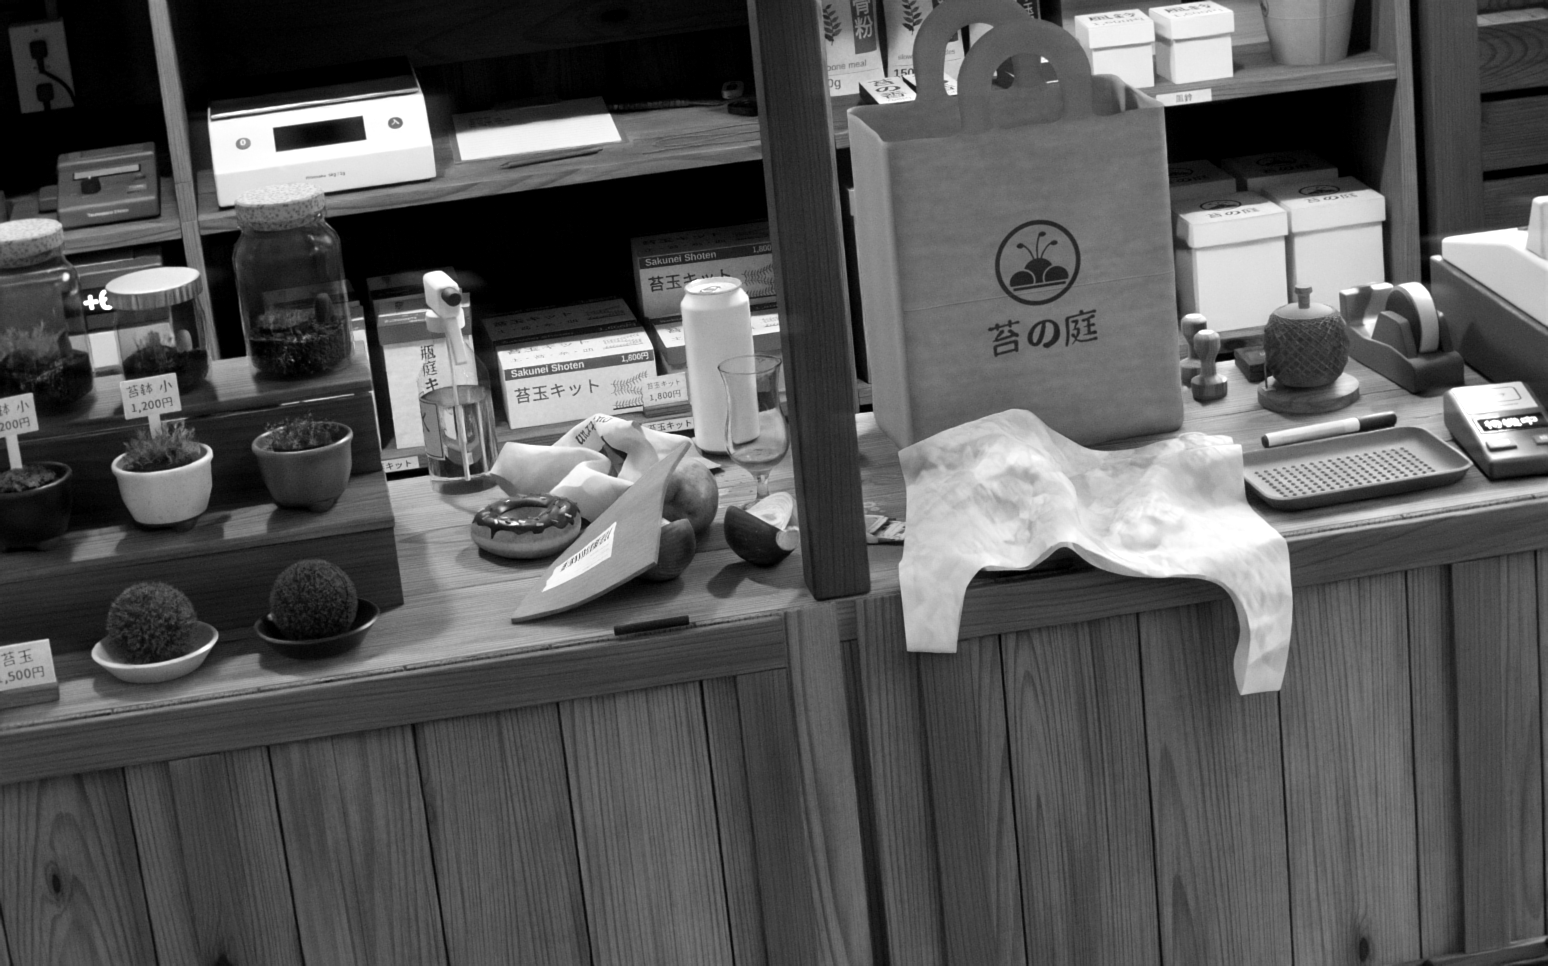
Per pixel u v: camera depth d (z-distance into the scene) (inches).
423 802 110.70
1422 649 114.93
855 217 169.83
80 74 177.02
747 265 176.27
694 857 112.27
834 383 108.65
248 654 111.23
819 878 113.26
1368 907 117.32
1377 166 177.02
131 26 176.73
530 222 185.25
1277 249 174.95
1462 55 171.21
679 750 111.12
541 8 180.44
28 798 107.63
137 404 114.08
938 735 112.10
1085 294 122.18
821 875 113.24
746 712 110.67
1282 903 116.64
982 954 114.63
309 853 109.83
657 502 112.50
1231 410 126.39
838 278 107.58
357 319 168.89
